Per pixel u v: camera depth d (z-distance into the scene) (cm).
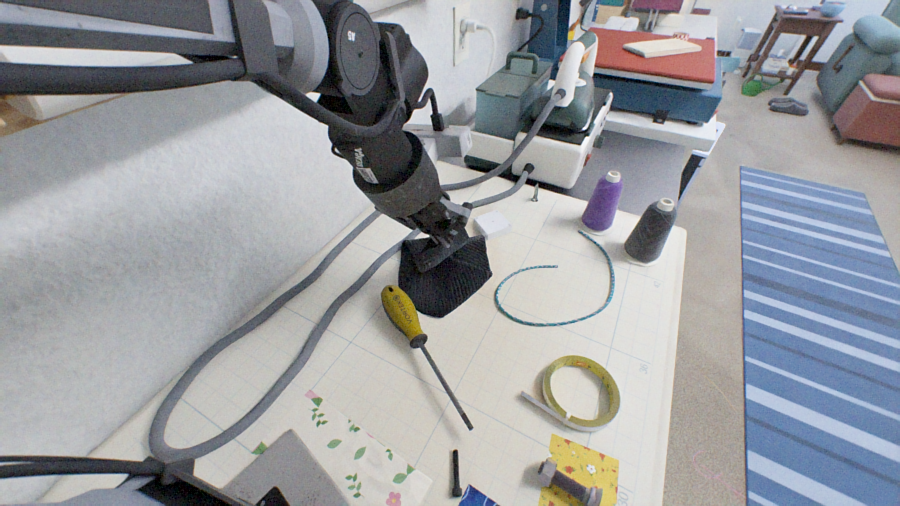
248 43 15.2
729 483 108.7
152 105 33.0
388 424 38.7
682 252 57.4
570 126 65.3
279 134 46.1
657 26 166.7
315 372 43.0
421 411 39.6
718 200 210.6
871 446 115.2
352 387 41.7
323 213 58.4
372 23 22.7
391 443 37.3
